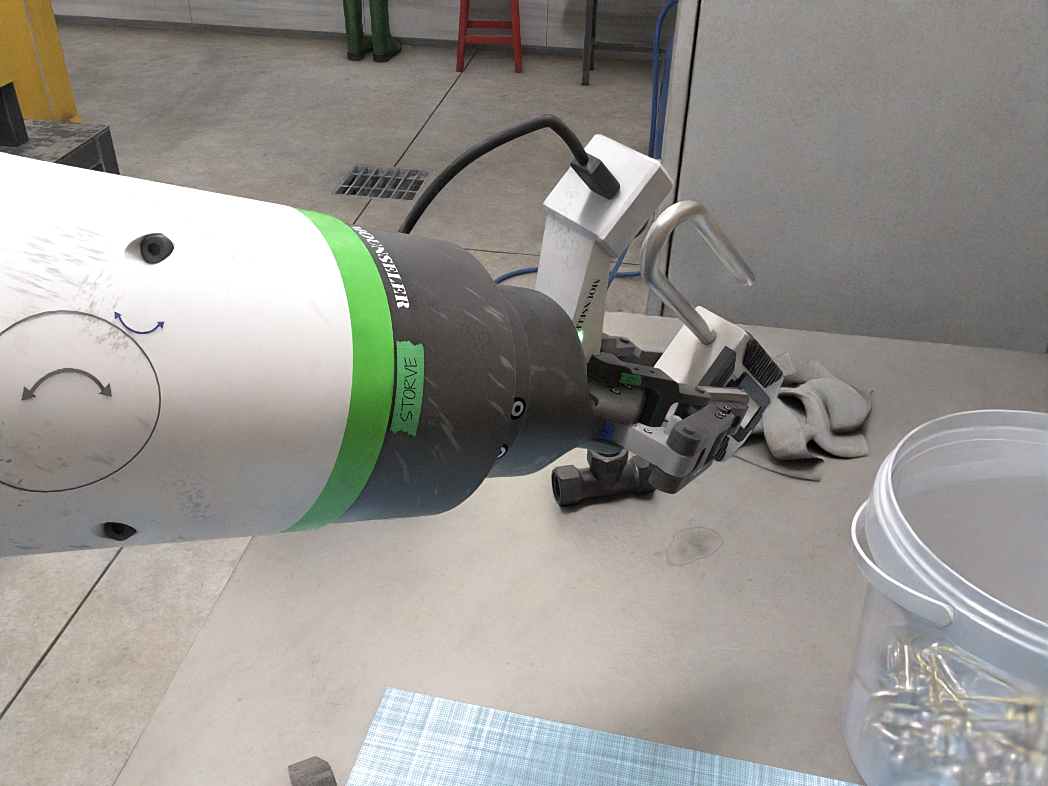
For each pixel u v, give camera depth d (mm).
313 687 616
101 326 220
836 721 603
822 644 654
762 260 1073
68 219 225
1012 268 1034
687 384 425
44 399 212
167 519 252
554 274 370
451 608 673
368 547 722
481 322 307
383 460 287
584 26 4809
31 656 1690
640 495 778
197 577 1855
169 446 236
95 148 2083
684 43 960
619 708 608
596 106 4243
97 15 5165
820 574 709
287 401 254
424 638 651
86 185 238
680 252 1083
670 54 3339
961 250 1032
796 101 971
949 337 1091
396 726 591
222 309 242
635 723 599
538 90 4413
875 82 949
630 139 3908
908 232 1029
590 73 4651
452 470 309
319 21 4999
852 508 771
